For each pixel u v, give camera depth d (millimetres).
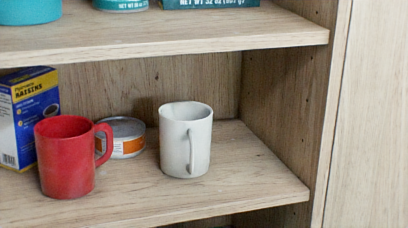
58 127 833
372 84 790
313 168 830
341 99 783
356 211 875
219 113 1068
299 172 873
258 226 1048
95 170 880
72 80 951
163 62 991
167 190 832
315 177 827
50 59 643
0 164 882
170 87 1014
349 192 855
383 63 782
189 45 691
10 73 858
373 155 842
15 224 744
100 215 768
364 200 872
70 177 786
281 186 852
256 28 746
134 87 992
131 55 672
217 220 1165
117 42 670
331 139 804
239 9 844
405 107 826
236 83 1055
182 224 1140
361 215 882
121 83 981
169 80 1008
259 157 935
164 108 877
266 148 966
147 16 789
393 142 845
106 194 817
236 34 717
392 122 829
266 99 957
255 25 761
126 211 779
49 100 882
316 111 805
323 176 826
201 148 851
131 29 725
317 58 787
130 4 800
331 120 791
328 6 746
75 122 834
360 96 791
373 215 891
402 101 819
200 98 1042
